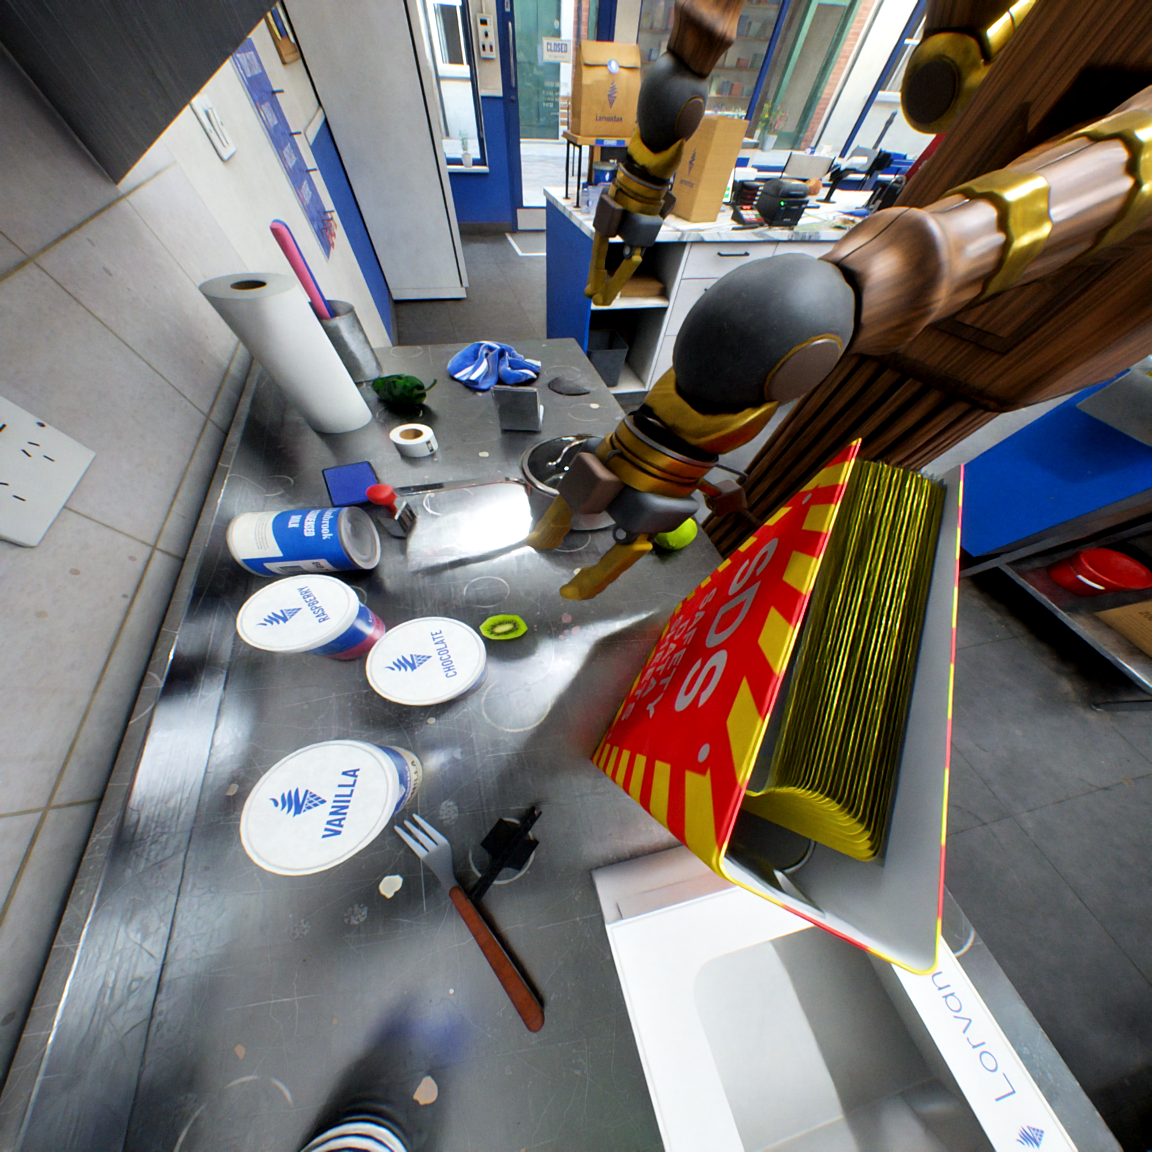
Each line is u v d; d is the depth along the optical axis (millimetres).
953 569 149
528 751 368
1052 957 917
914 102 418
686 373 167
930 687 126
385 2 1784
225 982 271
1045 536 1386
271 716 377
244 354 653
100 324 395
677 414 187
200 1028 258
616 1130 241
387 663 312
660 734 198
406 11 1822
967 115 361
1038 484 1262
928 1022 209
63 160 402
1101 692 1323
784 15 3246
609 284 543
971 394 458
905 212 132
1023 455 1279
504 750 368
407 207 2469
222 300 445
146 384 433
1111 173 128
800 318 134
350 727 374
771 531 247
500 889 307
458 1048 258
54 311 351
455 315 2899
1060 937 939
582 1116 244
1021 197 129
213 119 732
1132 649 1220
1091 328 363
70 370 351
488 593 472
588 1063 257
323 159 1764
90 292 393
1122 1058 826
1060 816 1094
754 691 127
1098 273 343
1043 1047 270
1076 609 1303
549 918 298
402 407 699
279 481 572
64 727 279
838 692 125
